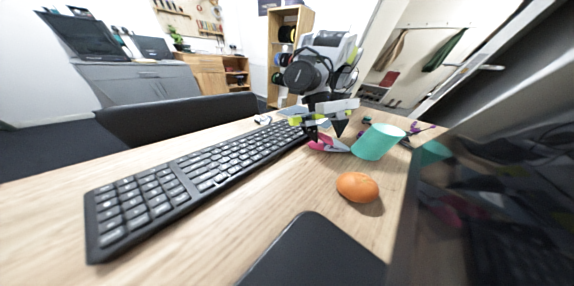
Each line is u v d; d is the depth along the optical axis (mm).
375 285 130
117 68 1153
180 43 1540
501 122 98
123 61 1183
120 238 137
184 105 335
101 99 1475
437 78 2435
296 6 1122
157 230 154
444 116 776
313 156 305
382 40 1604
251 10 1662
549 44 466
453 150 116
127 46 1345
